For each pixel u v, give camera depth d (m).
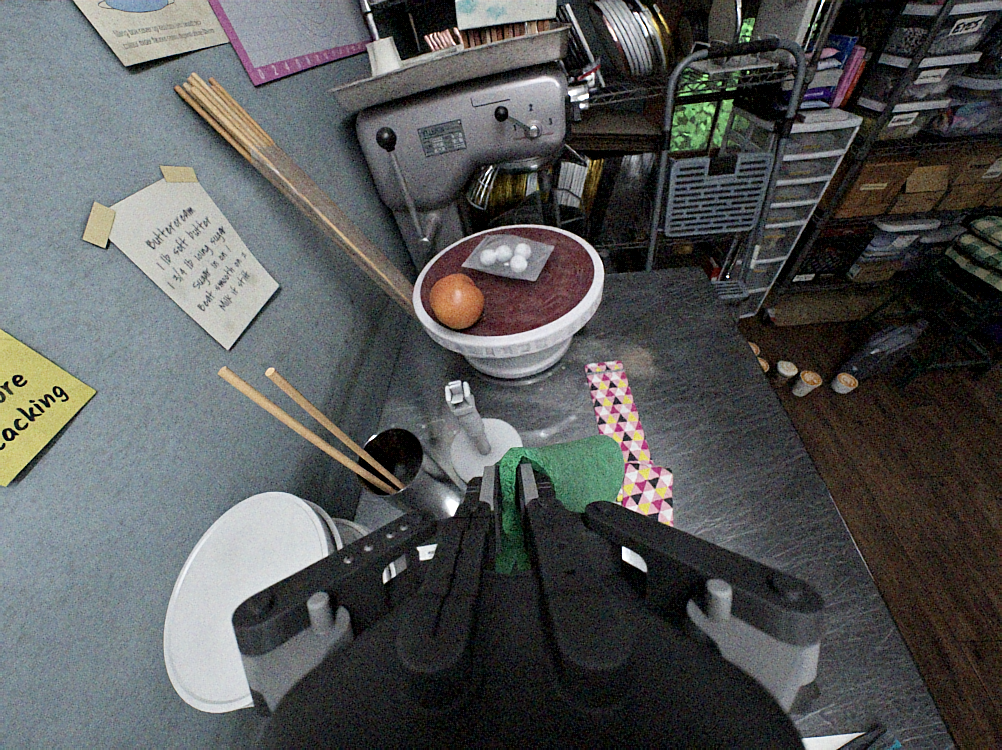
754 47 0.747
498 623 0.059
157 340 0.330
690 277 0.726
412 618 0.052
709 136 1.340
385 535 0.092
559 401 0.594
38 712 0.199
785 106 0.983
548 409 0.588
